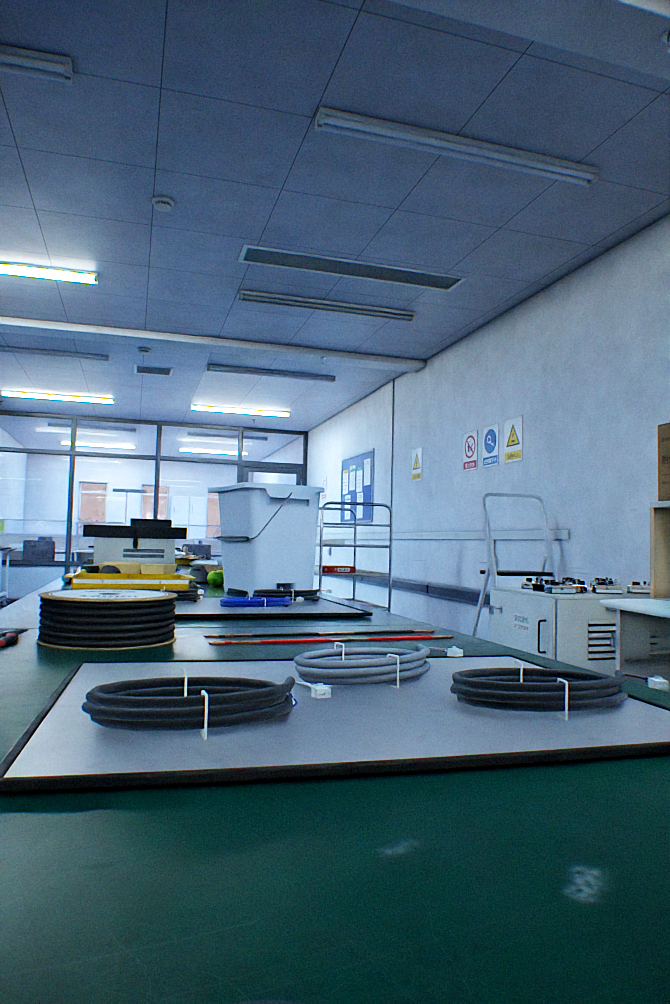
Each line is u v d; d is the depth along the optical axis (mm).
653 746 536
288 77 2462
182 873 336
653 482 3444
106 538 3834
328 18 2168
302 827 396
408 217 3531
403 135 2731
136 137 2857
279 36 2254
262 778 462
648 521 3467
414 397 6518
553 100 2547
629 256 3674
